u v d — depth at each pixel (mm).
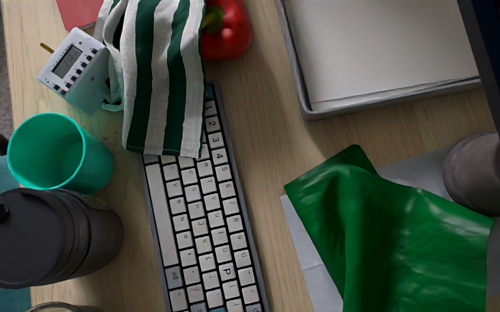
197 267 455
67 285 474
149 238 480
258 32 520
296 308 464
